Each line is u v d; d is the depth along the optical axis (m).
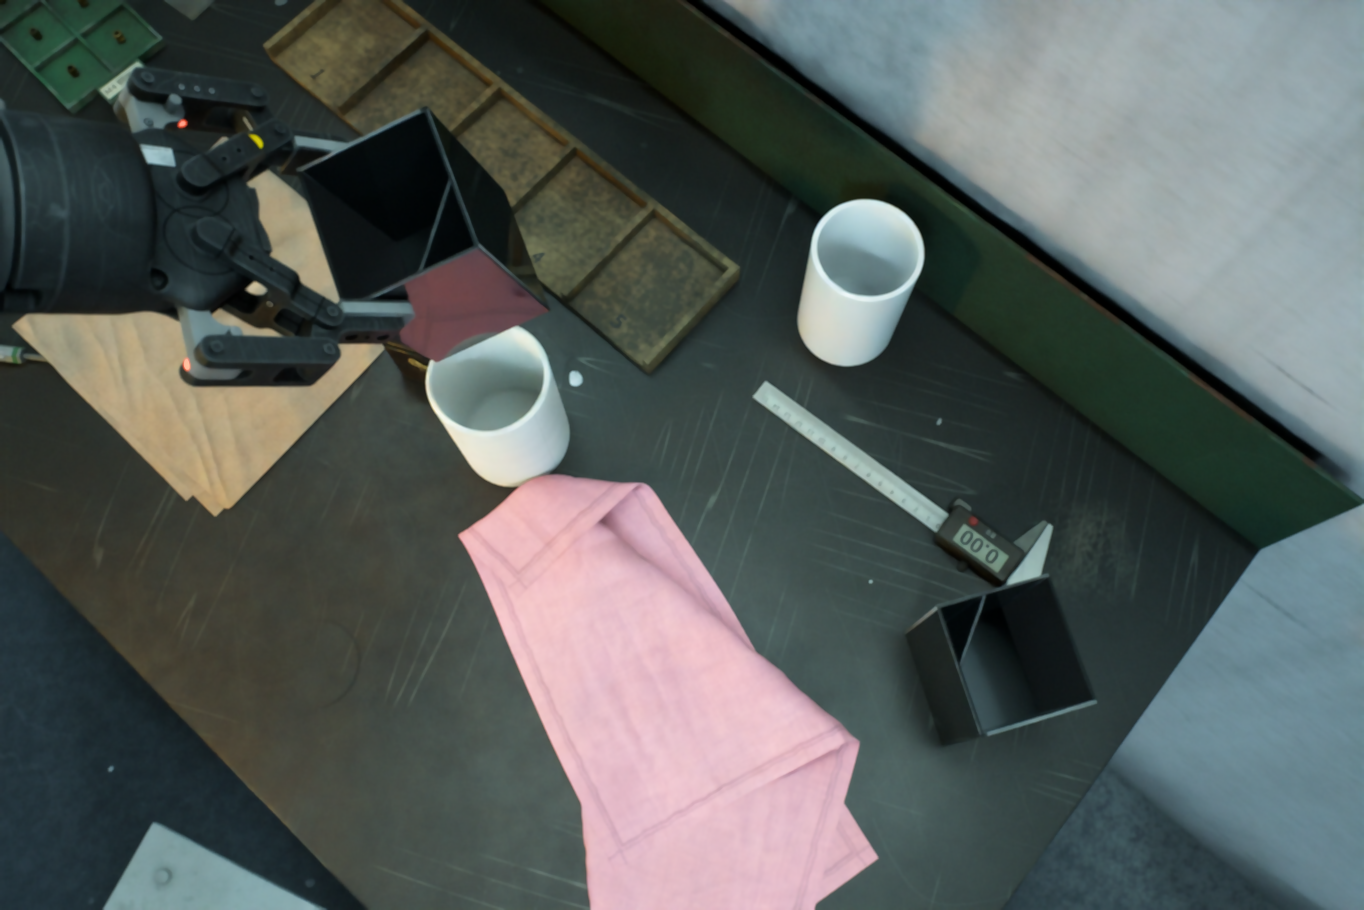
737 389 0.777
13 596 1.531
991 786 0.695
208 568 0.736
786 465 0.760
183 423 0.762
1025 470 0.760
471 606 0.729
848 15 0.661
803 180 0.800
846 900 0.674
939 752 0.701
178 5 0.874
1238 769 1.144
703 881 0.675
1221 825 1.321
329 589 0.732
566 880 0.677
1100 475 0.759
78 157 0.398
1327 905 1.270
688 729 0.701
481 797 0.691
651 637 0.717
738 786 0.691
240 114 0.497
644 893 0.670
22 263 0.388
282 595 0.730
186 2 0.875
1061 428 0.770
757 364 0.783
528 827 0.686
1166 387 0.677
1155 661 0.720
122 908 1.396
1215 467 0.706
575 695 0.702
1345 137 0.484
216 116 0.499
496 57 0.863
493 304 0.553
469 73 0.849
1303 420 0.649
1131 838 1.440
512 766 0.697
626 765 0.693
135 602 0.728
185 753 1.467
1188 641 0.724
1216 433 0.677
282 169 0.512
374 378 0.778
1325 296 0.563
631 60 0.846
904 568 0.738
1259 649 0.908
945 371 0.782
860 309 0.690
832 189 0.780
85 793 1.451
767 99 0.750
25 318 0.781
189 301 0.437
